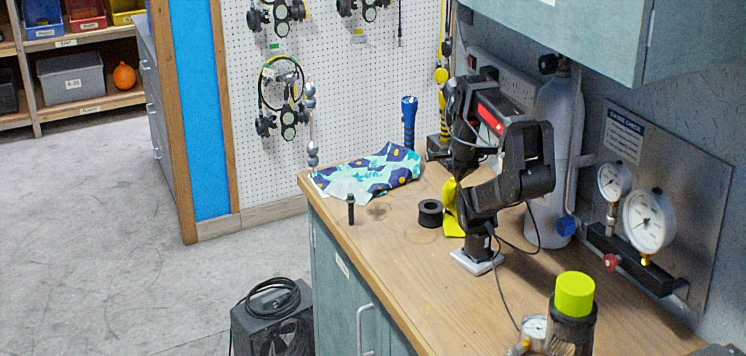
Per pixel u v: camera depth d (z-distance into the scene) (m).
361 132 3.660
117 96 4.635
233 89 3.282
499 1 1.299
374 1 3.280
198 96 3.217
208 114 3.267
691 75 1.294
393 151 2.023
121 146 4.362
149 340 2.871
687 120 1.320
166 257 3.357
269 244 3.430
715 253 1.310
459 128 1.550
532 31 1.225
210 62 3.186
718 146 1.267
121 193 3.876
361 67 3.528
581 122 1.535
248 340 2.416
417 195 1.859
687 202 1.347
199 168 3.341
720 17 1.060
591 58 1.101
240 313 2.490
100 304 3.072
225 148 3.343
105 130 4.561
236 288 3.146
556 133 1.529
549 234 1.624
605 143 1.526
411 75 3.669
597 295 1.496
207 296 3.102
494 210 1.503
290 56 3.270
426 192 1.871
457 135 1.566
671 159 1.365
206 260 3.330
